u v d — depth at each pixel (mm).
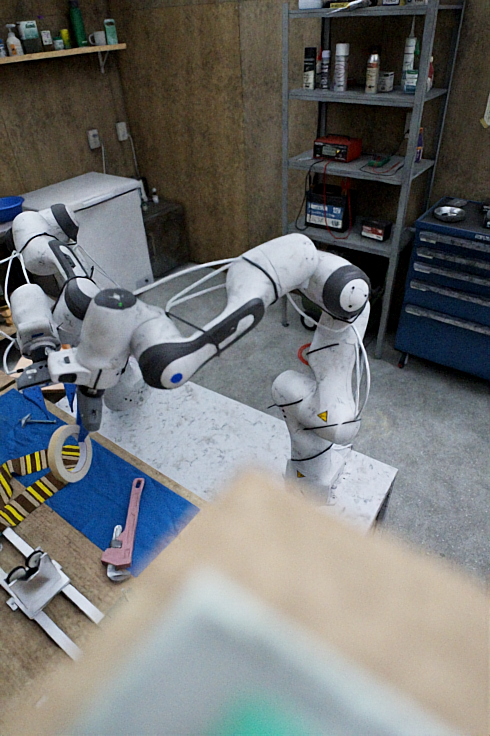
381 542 131
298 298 3453
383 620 114
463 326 2290
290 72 2629
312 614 116
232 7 2620
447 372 2699
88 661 109
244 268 862
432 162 2377
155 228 3550
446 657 106
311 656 107
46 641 872
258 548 131
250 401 2576
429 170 2453
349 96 2111
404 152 2495
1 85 2757
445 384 2616
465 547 1829
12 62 2760
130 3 3001
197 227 3752
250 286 846
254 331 3127
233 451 1477
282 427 1552
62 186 3121
